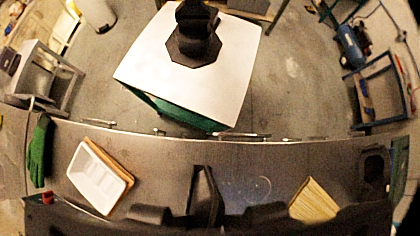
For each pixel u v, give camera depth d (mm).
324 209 165
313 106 1117
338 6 1170
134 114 1178
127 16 1508
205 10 315
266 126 1102
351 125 1019
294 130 1075
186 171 221
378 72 684
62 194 207
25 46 619
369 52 707
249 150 224
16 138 250
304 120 1090
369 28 680
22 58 579
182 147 231
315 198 178
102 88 1259
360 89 906
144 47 496
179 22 361
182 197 209
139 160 228
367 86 908
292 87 1177
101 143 237
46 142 240
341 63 1209
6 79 559
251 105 1153
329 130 1040
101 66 1327
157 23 526
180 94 442
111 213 170
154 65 473
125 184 175
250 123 1116
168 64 471
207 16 349
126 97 1220
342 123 1040
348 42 1019
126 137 239
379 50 607
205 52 459
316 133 1048
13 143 248
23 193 201
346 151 201
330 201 168
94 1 1028
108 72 1300
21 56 582
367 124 736
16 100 542
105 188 193
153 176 220
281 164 213
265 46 1301
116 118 1176
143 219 51
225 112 422
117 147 235
